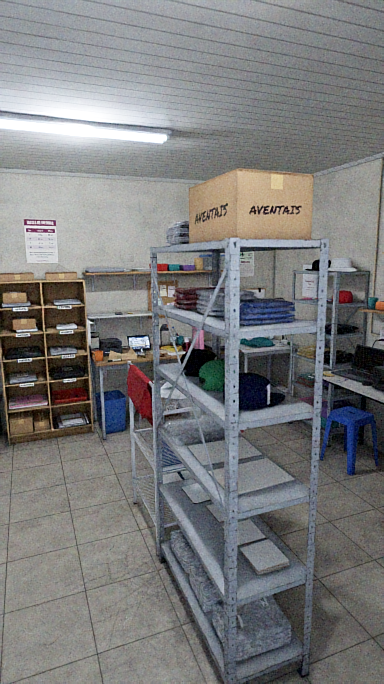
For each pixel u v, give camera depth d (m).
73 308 4.437
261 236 1.420
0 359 3.913
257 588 1.647
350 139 3.160
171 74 2.021
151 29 1.626
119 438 4.223
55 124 2.645
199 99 2.340
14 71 1.971
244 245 1.352
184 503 2.228
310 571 1.700
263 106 2.458
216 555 1.834
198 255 4.864
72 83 2.111
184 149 3.393
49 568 2.444
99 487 3.313
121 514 2.957
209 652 1.910
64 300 4.173
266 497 1.622
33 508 3.040
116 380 4.758
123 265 4.570
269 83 2.137
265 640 1.766
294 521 2.857
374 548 2.582
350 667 1.833
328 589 2.266
